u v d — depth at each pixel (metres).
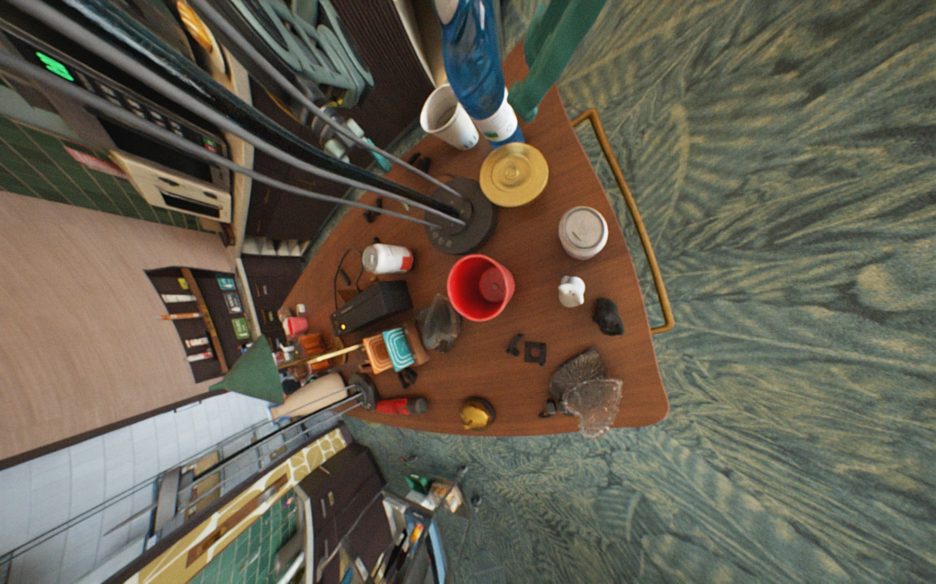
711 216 0.758
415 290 0.519
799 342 0.735
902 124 0.663
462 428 0.511
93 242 1.984
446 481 1.584
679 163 0.780
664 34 0.795
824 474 0.786
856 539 0.804
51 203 1.982
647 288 0.900
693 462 0.907
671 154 0.788
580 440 1.177
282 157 0.119
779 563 0.885
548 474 1.324
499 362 0.432
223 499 1.994
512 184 0.300
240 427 4.112
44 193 1.932
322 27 0.375
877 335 0.700
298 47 0.302
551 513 1.352
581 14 0.120
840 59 0.684
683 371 0.859
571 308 0.347
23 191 1.923
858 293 0.695
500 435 0.456
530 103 0.155
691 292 0.807
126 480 3.517
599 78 0.876
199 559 1.940
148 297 1.999
